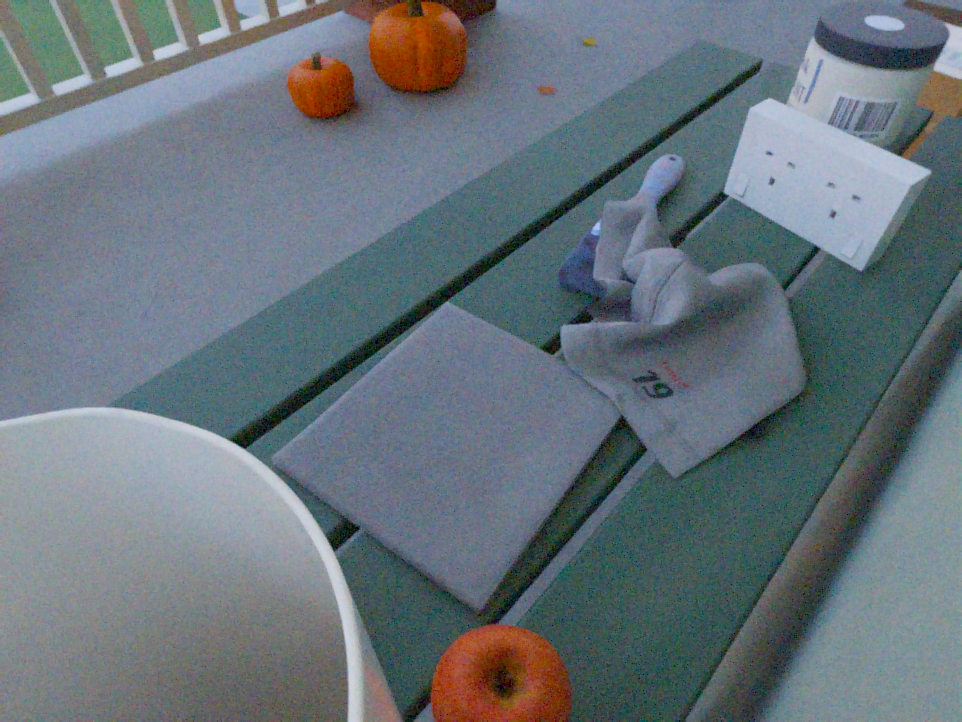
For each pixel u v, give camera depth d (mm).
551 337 477
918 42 529
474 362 451
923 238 555
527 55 1830
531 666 272
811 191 528
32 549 140
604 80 1724
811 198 531
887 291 509
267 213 1323
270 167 1440
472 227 567
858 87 553
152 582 167
